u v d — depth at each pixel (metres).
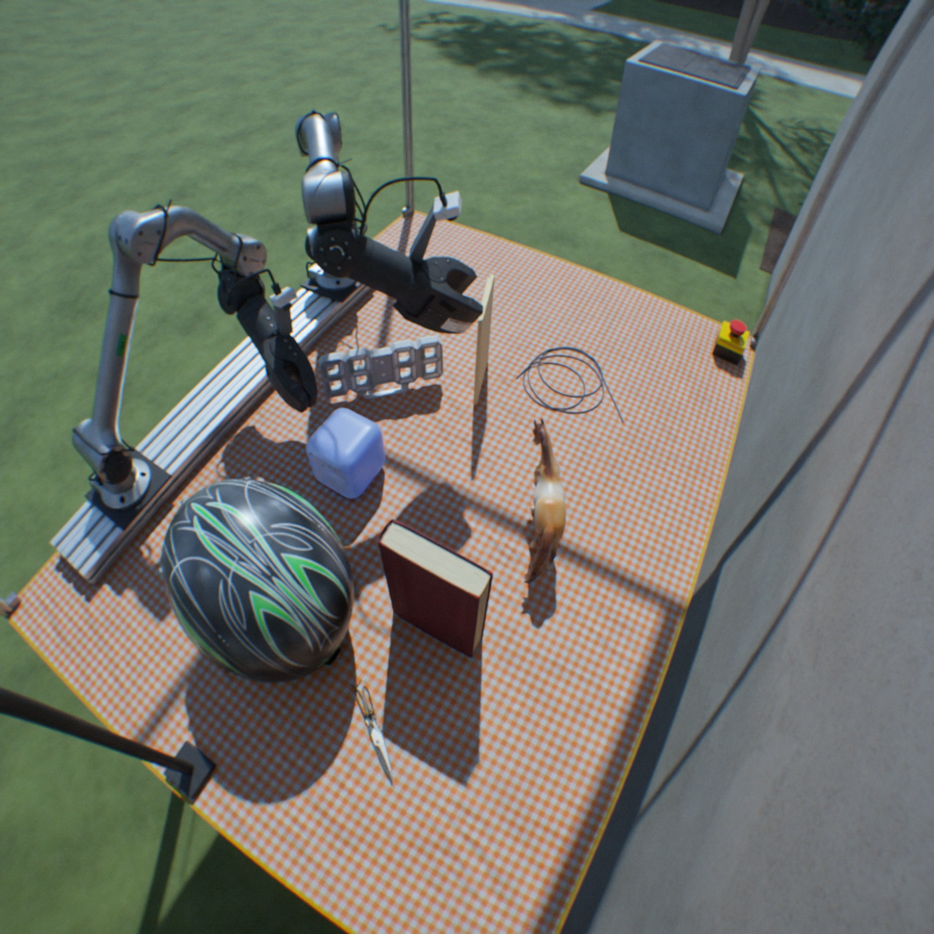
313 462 0.927
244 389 1.058
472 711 0.765
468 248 1.422
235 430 1.050
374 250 0.756
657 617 0.852
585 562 0.908
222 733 0.726
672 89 2.770
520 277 1.352
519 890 0.624
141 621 0.816
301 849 0.643
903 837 0.341
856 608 0.560
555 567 0.902
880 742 0.408
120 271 0.716
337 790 0.693
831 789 0.442
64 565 0.863
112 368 0.762
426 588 0.692
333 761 0.716
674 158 3.059
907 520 0.525
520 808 0.687
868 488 0.661
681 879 0.640
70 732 0.438
